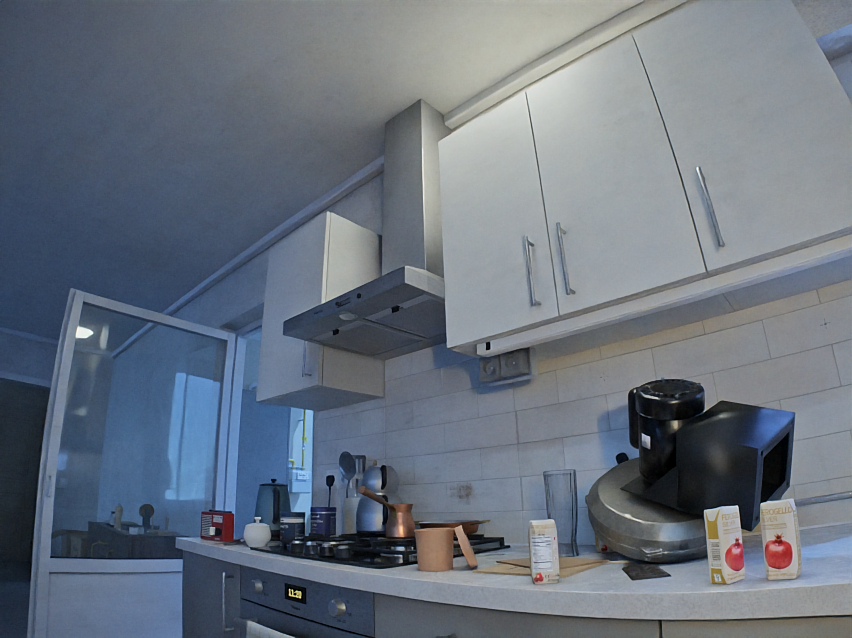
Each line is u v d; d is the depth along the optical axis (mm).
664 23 1140
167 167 2305
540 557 778
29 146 2006
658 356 1294
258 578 1274
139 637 2214
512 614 767
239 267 3272
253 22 1583
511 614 768
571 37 1704
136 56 1645
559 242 1172
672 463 882
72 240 2872
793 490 982
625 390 1336
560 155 1276
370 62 1806
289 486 4580
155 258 3188
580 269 1158
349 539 1393
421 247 1757
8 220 2567
